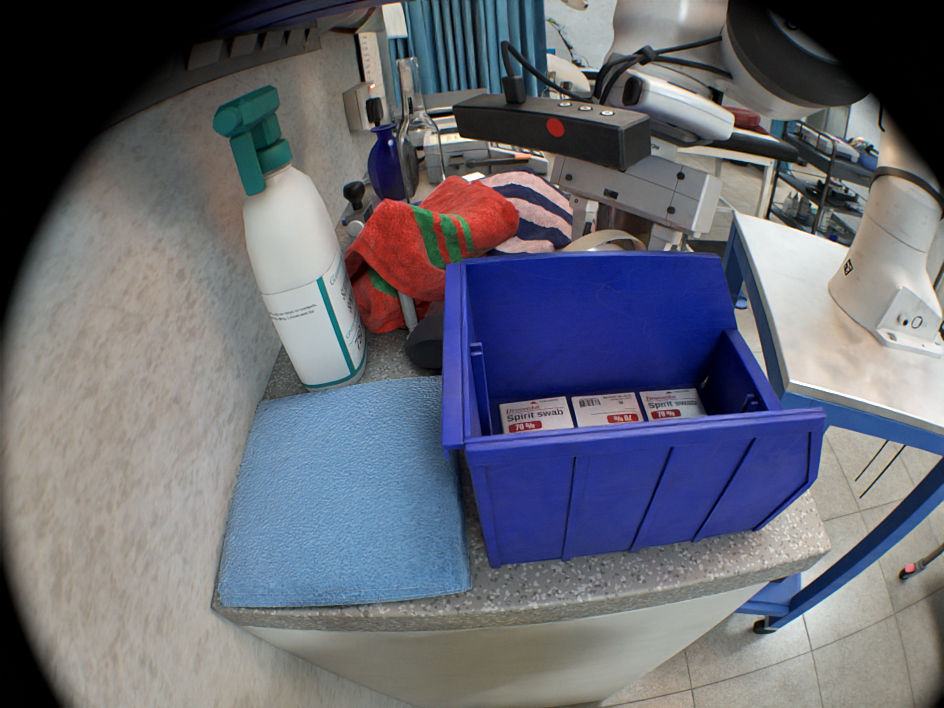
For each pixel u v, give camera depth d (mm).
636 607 284
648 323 303
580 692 731
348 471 315
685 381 352
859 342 434
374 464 317
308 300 299
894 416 373
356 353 365
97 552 165
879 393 382
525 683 546
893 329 431
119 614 171
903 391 382
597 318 299
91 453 170
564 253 261
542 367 332
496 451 177
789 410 178
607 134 178
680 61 204
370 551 277
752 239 583
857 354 421
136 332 210
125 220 182
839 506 1217
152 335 227
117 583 176
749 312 1836
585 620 296
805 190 1889
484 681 504
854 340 437
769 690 918
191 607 243
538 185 420
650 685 983
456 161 606
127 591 183
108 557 173
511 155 624
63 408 148
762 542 270
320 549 279
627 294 283
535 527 239
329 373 356
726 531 272
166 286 238
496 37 798
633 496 222
